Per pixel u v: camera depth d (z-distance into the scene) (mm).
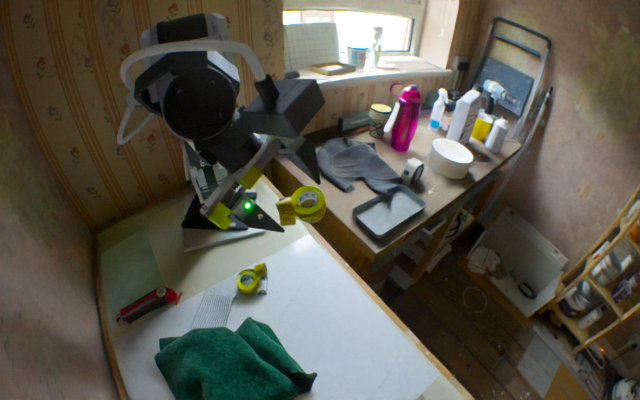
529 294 1359
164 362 388
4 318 156
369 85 957
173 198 698
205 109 171
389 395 391
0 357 118
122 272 525
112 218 658
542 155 1152
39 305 256
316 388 400
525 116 1063
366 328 475
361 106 1014
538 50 846
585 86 715
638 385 625
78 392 249
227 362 384
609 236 891
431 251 1221
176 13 418
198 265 555
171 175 718
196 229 611
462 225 1410
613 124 659
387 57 1111
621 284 747
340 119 926
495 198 1427
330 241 787
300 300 511
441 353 1177
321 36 877
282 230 326
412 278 1438
